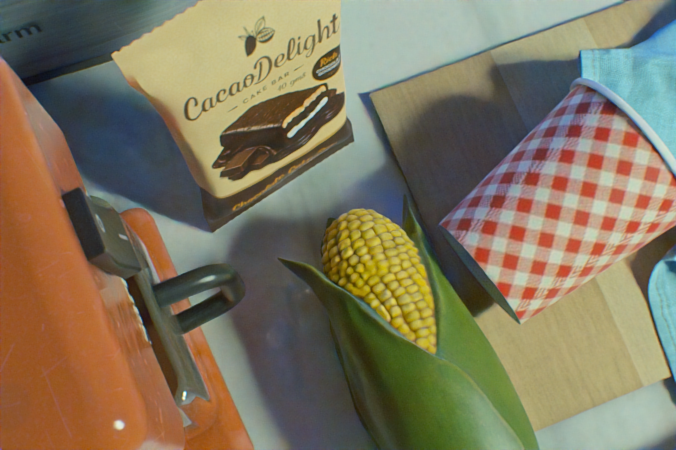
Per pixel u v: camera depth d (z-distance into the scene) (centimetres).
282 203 46.0
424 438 37.5
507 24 48.0
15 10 40.8
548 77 46.8
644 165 38.3
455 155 45.9
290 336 44.3
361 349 39.0
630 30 47.3
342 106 39.6
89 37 44.6
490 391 38.0
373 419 39.2
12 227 25.1
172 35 29.8
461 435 37.1
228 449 40.9
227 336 44.4
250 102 34.1
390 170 46.2
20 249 24.9
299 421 43.3
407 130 46.2
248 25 30.9
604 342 43.4
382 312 38.8
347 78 47.5
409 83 46.8
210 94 32.0
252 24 30.9
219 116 33.6
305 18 31.9
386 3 48.5
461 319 39.2
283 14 31.3
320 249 45.3
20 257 24.9
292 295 44.8
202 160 36.5
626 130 38.5
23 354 24.2
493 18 48.1
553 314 43.8
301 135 39.5
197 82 31.3
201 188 40.7
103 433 23.8
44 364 24.1
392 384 38.1
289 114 37.0
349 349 39.6
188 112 32.3
